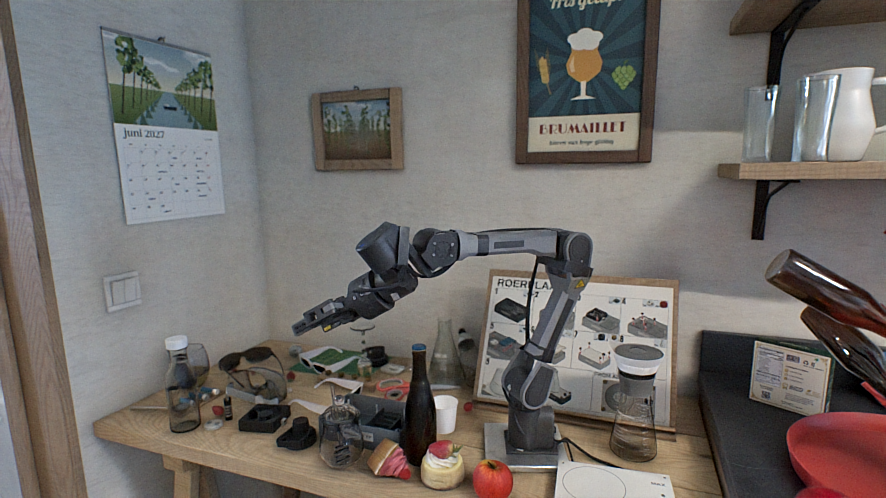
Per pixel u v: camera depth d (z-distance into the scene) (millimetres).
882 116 990
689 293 1172
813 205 1056
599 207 1210
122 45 1127
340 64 1390
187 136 1303
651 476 859
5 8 921
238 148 1482
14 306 1049
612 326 1124
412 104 1335
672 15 1087
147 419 1120
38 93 982
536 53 1188
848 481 756
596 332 1131
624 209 1191
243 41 1478
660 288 1117
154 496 1274
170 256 1282
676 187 1143
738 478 775
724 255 1132
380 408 1101
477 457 959
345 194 1456
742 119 1074
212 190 1389
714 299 1155
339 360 1444
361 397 1114
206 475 1130
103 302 1125
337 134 1417
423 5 1278
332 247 1504
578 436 1029
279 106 1485
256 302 1587
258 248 1583
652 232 1178
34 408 1088
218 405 1183
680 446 988
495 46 1232
